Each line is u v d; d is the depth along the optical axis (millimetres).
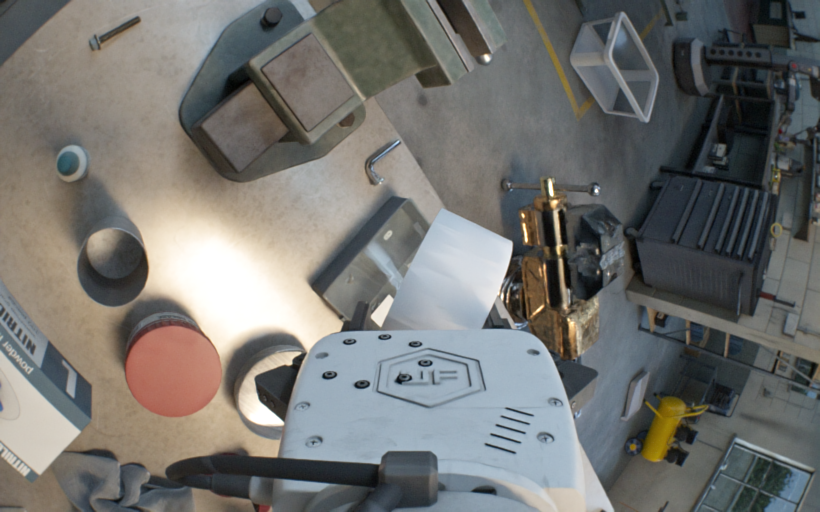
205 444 436
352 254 469
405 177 516
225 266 417
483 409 132
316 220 464
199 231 394
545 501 95
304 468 91
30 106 265
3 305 257
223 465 100
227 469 100
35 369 260
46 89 271
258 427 448
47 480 318
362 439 120
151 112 341
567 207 1656
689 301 2463
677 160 3077
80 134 304
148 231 364
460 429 122
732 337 2393
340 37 316
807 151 2463
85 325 340
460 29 348
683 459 3306
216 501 454
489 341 178
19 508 287
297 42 303
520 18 1767
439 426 124
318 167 452
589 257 1539
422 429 123
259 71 296
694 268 2235
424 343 178
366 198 493
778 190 2308
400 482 82
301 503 104
